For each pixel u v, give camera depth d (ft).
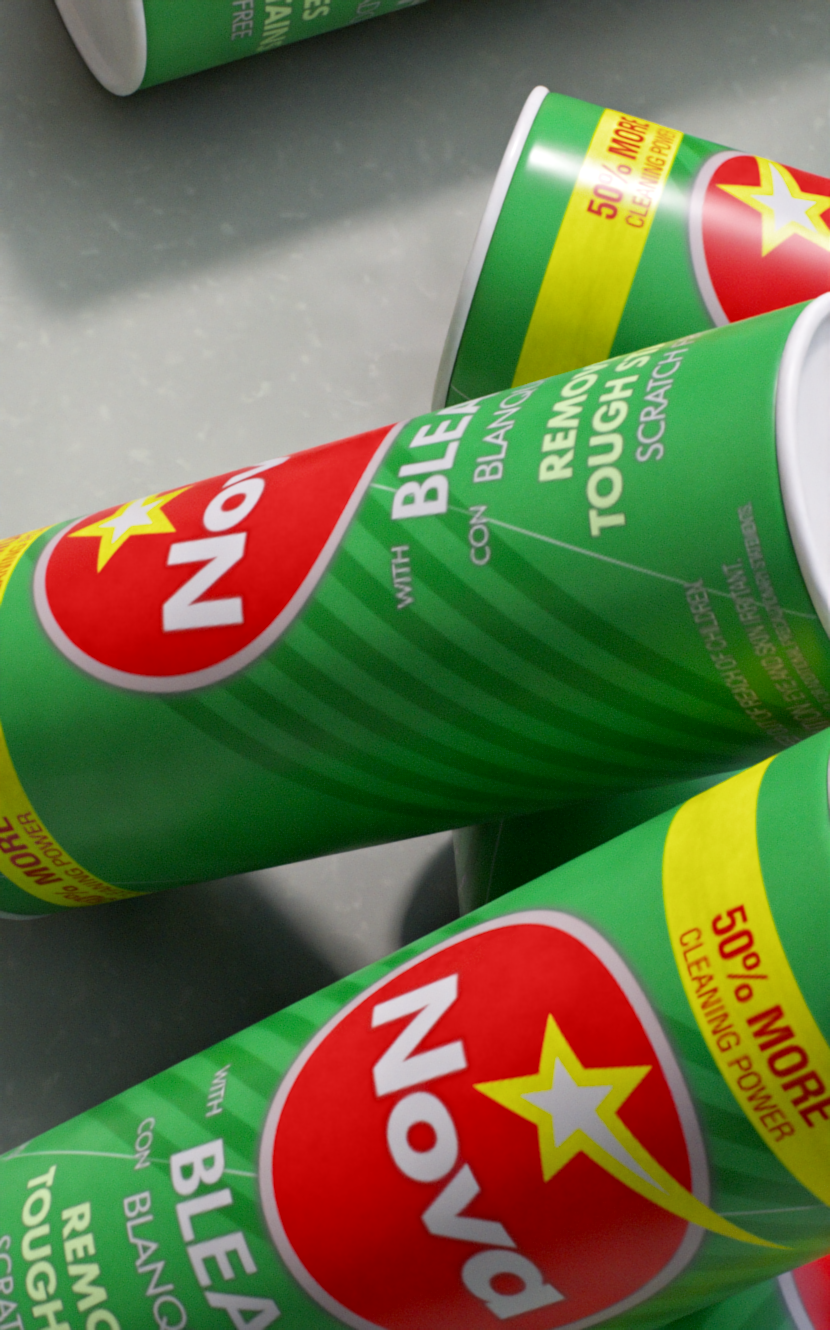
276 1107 1.517
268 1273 1.503
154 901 1.912
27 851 1.751
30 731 1.710
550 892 1.481
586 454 1.531
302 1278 1.496
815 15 2.258
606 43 2.230
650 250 1.897
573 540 1.522
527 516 1.539
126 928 1.903
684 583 1.492
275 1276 1.502
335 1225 1.483
